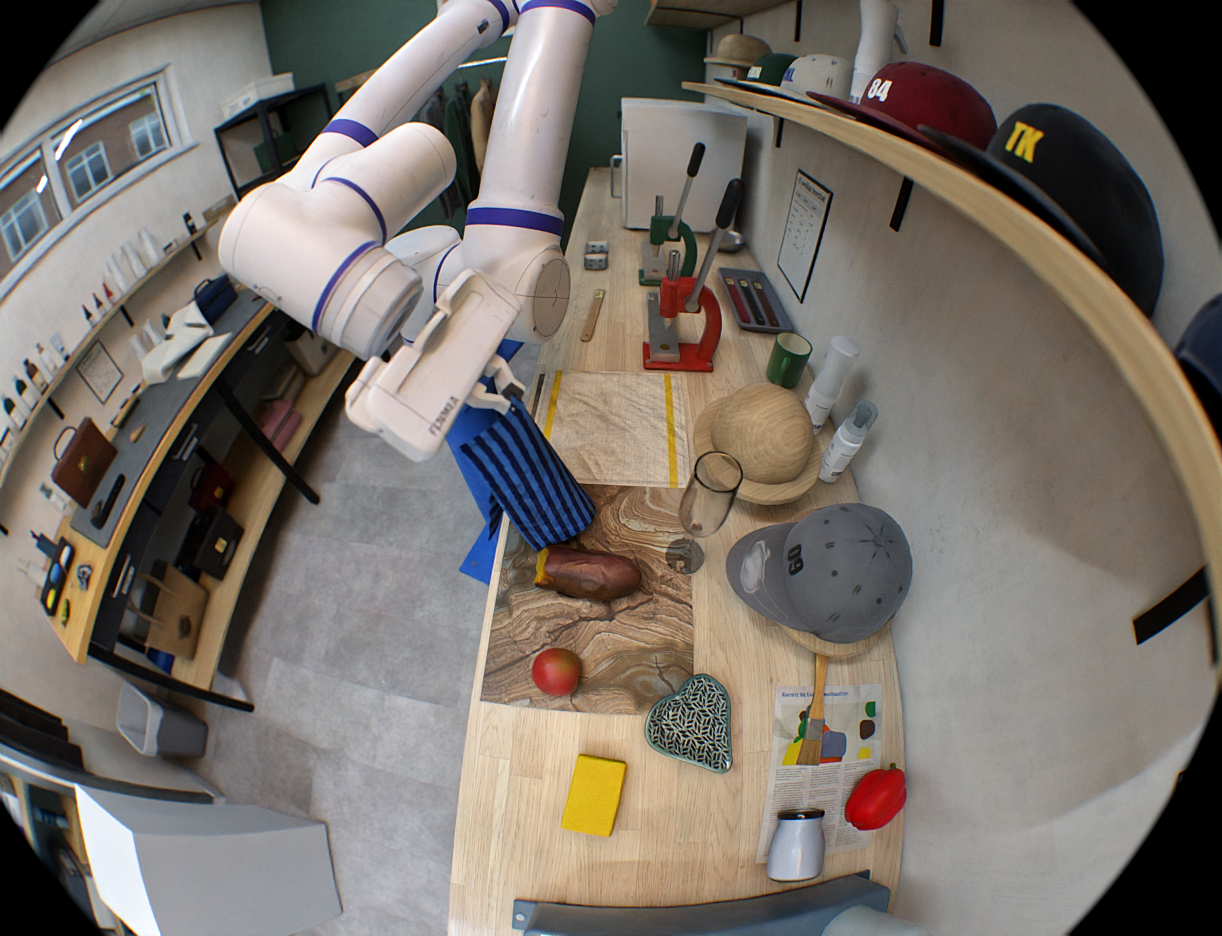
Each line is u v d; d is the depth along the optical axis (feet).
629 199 3.918
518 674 1.604
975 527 1.137
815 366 2.712
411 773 3.495
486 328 1.213
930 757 1.048
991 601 0.980
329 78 4.405
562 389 2.613
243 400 5.982
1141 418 0.339
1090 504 0.559
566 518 1.764
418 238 1.993
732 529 1.990
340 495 5.803
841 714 1.383
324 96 4.671
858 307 2.041
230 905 0.965
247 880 1.370
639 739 1.428
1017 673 0.746
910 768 1.145
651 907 0.956
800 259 2.752
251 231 0.738
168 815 1.278
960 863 0.542
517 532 2.021
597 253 3.817
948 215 1.096
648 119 3.139
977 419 1.143
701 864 1.065
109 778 1.167
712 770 1.279
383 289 0.939
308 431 5.577
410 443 0.999
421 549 5.235
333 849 2.736
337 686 4.062
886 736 1.273
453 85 5.015
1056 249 0.219
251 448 5.432
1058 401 0.702
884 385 1.845
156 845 0.756
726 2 2.037
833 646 1.354
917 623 1.426
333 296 0.888
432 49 1.155
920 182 0.467
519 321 1.863
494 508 1.467
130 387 3.368
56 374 1.824
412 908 2.402
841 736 1.321
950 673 1.116
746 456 1.777
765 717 1.432
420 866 2.785
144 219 2.801
